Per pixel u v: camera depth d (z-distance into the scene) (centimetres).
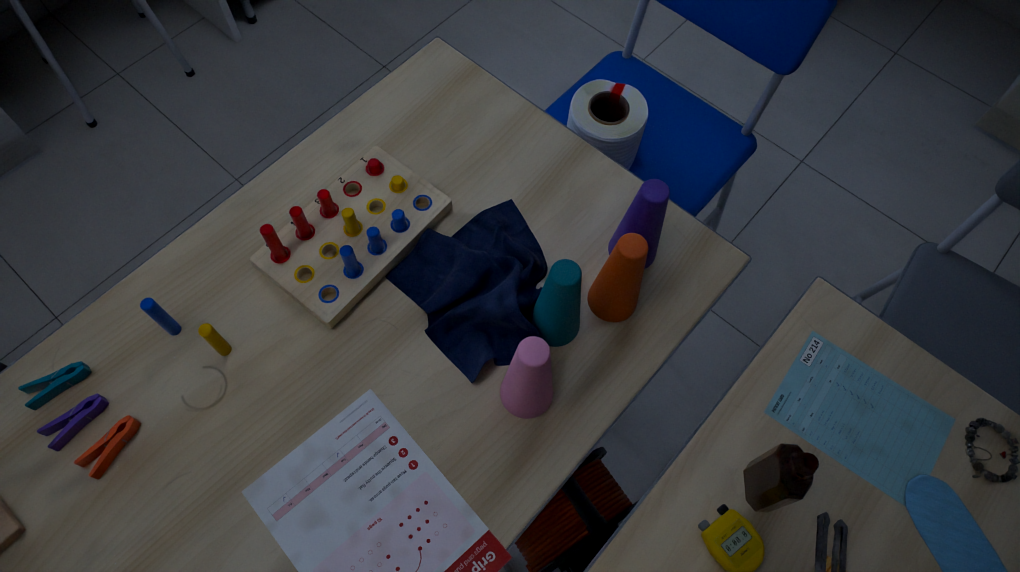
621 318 102.8
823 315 98.0
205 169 203.6
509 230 109.7
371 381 98.9
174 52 210.2
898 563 83.6
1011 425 91.4
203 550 88.6
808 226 198.2
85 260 189.7
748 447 89.6
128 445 94.4
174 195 199.5
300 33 228.1
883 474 88.2
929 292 138.1
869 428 90.9
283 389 98.2
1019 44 231.1
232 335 101.7
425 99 121.9
